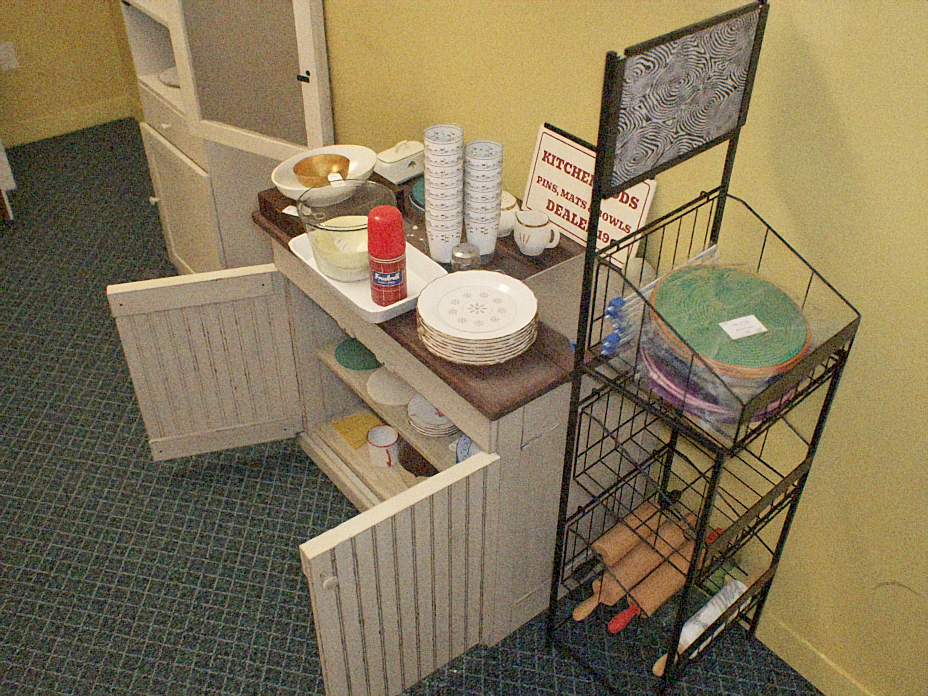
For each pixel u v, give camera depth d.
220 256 2.800
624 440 2.028
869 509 1.725
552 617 2.018
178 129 2.704
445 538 1.725
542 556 2.053
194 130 2.509
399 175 2.230
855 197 1.500
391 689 1.888
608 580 1.902
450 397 1.737
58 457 2.575
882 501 1.693
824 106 1.483
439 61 2.274
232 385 2.392
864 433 1.667
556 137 2.016
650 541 1.987
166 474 2.525
